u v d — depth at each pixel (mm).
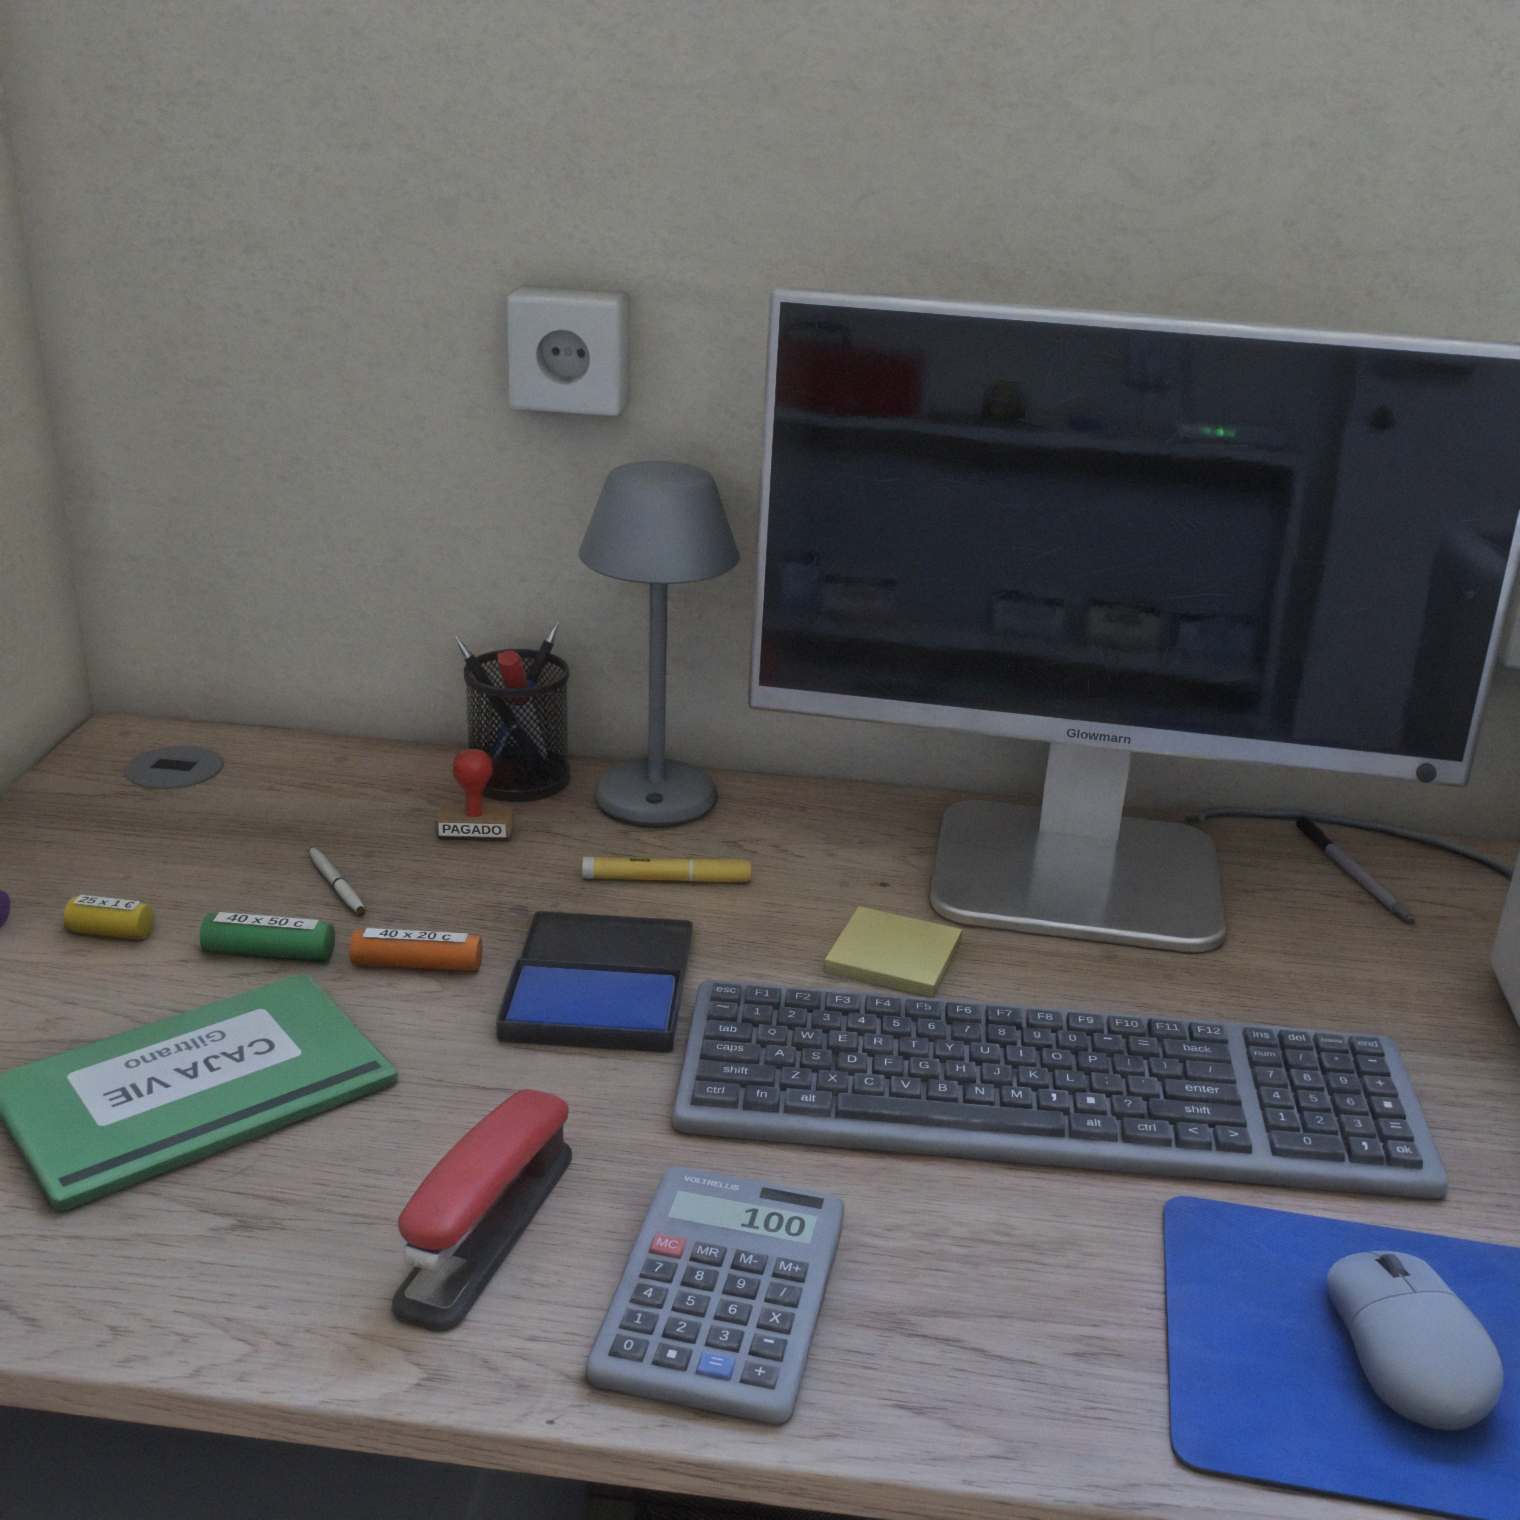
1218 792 1367
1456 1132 1005
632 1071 1024
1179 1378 817
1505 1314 865
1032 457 1112
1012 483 1121
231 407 1324
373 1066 998
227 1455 1024
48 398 1339
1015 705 1177
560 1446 773
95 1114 947
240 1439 1035
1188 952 1171
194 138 1238
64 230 1279
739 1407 784
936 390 1107
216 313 1293
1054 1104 979
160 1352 809
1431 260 1174
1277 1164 951
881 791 1376
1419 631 1112
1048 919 1182
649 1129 975
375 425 1316
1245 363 1069
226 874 1213
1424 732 1135
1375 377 1059
